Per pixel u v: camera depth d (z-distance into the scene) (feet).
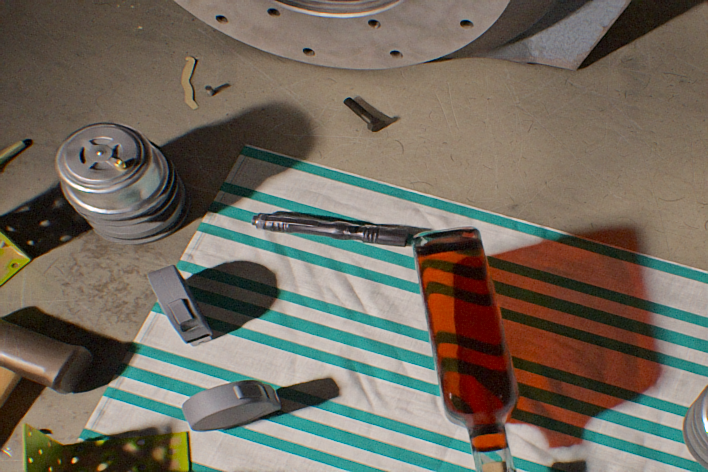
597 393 3.514
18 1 4.046
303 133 3.846
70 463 3.451
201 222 3.733
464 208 3.738
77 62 3.955
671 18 3.984
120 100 3.900
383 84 3.908
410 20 3.666
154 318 3.619
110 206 3.465
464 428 3.481
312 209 3.744
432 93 3.893
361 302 3.629
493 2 3.529
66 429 3.501
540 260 3.670
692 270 3.651
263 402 3.357
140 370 3.560
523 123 3.848
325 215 3.736
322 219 3.731
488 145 3.821
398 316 3.610
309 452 3.462
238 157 3.814
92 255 3.701
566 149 3.811
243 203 3.755
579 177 3.775
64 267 3.688
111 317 3.626
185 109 3.884
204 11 3.847
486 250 3.685
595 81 3.900
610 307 3.611
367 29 3.741
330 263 3.677
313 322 3.607
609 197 3.748
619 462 3.438
